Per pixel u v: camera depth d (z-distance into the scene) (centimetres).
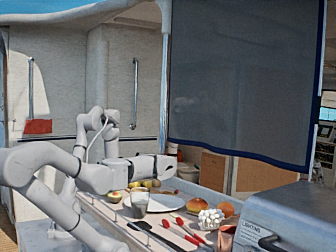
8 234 338.6
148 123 307.8
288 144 121.6
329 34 238.4
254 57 133.5
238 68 138.7
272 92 128.9
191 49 165.2
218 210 126.8
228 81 143.2
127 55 275.9
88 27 266.4
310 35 105.4
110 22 252.8
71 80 291.6
